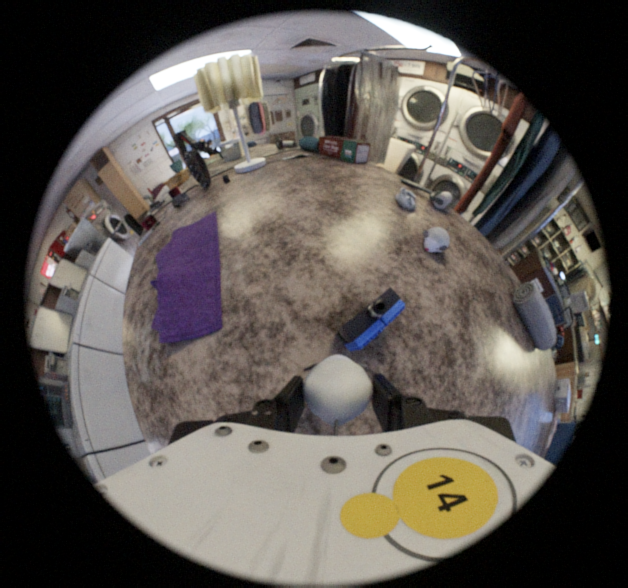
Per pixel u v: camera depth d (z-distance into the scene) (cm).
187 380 13.8
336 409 6.8
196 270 20.2
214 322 17.1
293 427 6.6
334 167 41.4
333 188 32.4
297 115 168.2
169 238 27.2
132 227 124.9
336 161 45.8
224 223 27.0
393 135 105.9
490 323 16.3
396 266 21.1
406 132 90.5
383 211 27.9
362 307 18.3
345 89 24.9
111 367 32.3
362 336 11.9
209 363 15.1
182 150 52.6
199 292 19.0
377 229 24.9
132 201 99.8
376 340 16.4
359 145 37.4
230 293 19.3
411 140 97.1
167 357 14.9
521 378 10.1
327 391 7.6
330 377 8.6
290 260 21.6
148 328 16.6
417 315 17.6
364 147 39.1
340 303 18.5
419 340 16.2
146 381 12.6
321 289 19.4
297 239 23.5
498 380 11.7
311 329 17.2
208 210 30.9
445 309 17.9
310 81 79.8
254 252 22.5
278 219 26.3
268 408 5.6
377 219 26.3
